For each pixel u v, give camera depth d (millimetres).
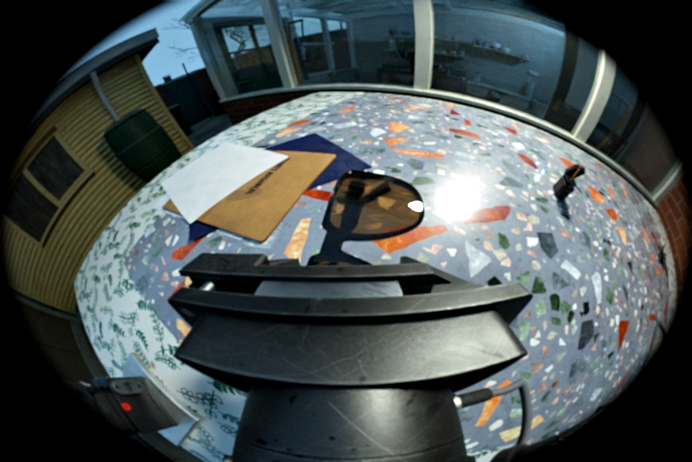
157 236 247
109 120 741
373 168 288
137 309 170
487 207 227
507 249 188
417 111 454
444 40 1194
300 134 390
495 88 1372
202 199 278
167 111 1280
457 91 1730
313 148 340
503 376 103
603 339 76
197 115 3512
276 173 294
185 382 113
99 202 1105
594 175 269
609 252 150
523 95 1384
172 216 271
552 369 87
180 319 165
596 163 312
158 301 179
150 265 214
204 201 274
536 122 518
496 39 776
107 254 237
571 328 111
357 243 212
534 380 87
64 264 725
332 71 1922
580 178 260
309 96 665
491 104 597
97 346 109
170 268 209
